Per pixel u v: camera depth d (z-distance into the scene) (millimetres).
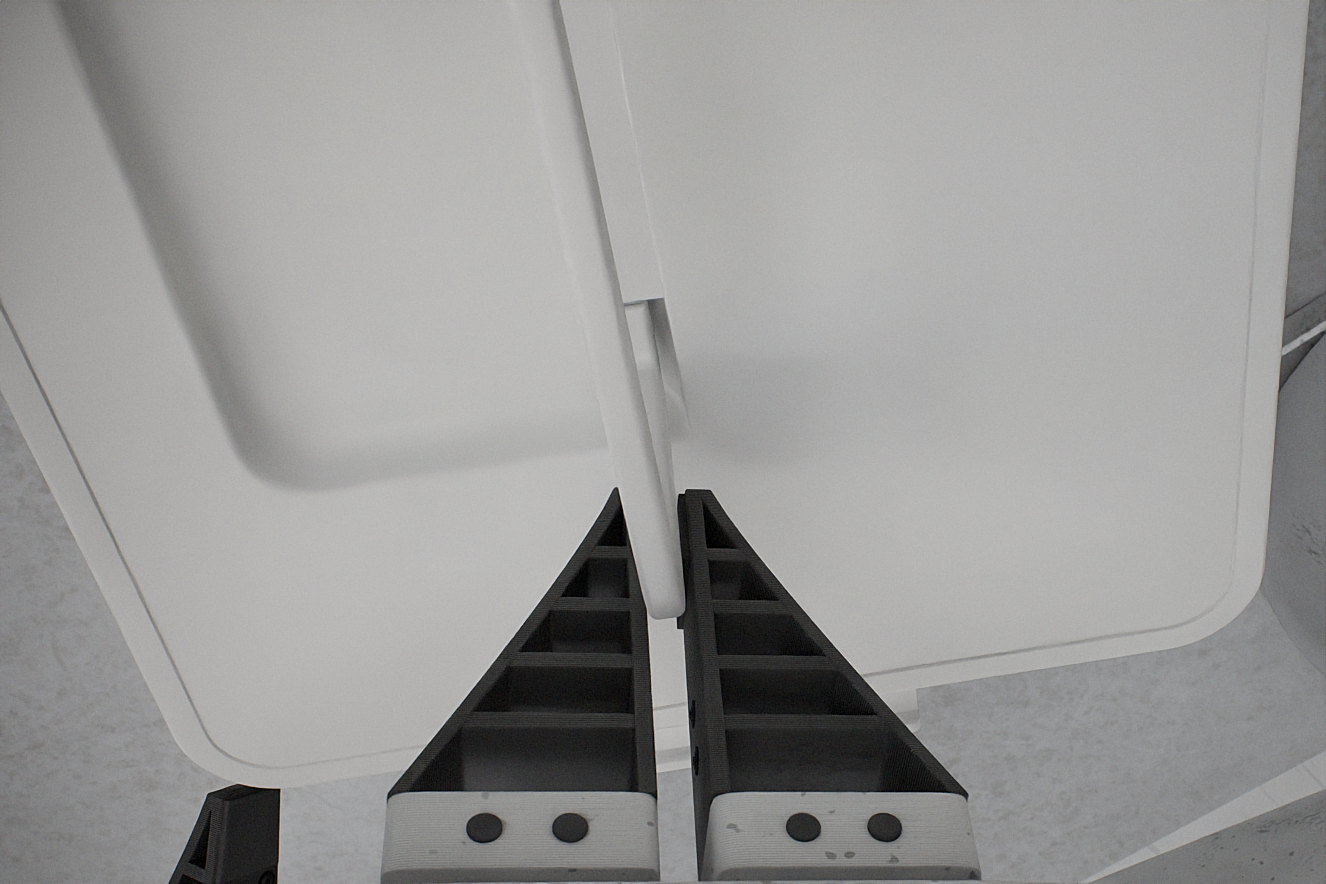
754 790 258
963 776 730
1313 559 587
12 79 252
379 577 317
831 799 241
